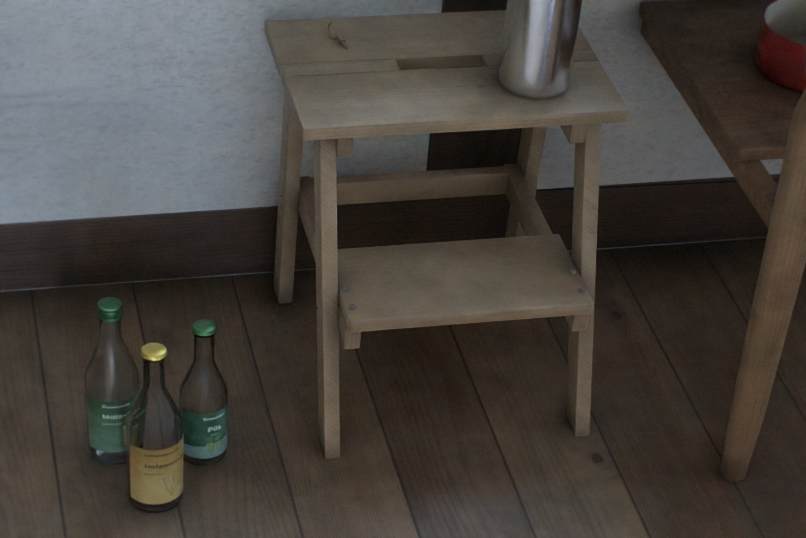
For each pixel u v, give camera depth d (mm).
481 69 2626
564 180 3026
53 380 2787
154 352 2444
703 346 2941
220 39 2748
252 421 2742
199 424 2612
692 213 3117
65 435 2695
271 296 2975
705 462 2731
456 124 2525
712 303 3029
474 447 2727
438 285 2627
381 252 2680
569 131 2594
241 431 2724
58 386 2777
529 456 2719
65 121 2781
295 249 2896
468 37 2693
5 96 2737
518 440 2744
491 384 2839
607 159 3017
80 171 2839
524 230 2837
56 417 2724
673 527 2622
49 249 2912
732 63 2720
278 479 2650
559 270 2672
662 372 2886
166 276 2986
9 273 2925
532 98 2574
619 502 2655
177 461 2543
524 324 2958
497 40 2691
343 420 2756
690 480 2699
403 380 2834
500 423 2771
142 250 2947
